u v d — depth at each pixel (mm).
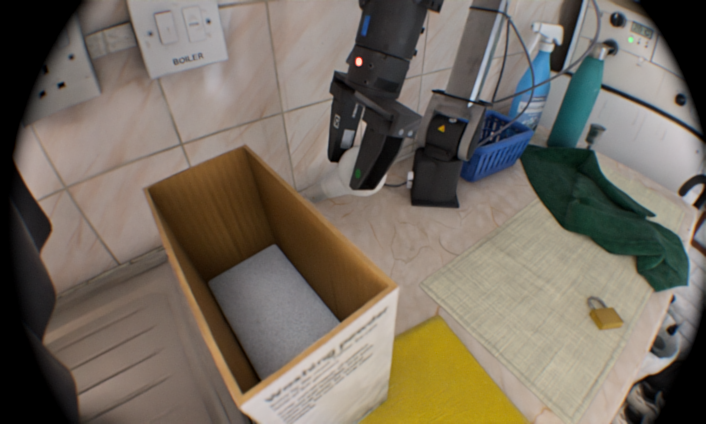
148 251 446
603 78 745
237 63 384
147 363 345
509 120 658
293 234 277
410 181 591
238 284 322
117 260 421
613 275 453
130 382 327
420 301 427
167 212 258
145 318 390
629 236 475
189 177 255
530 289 437
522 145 632
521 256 484
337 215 558
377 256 487
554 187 612
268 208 308
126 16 280
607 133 784
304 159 537
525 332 388
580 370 348
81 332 368
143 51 279
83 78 256
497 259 479
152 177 394
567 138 697
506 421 300
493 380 334
